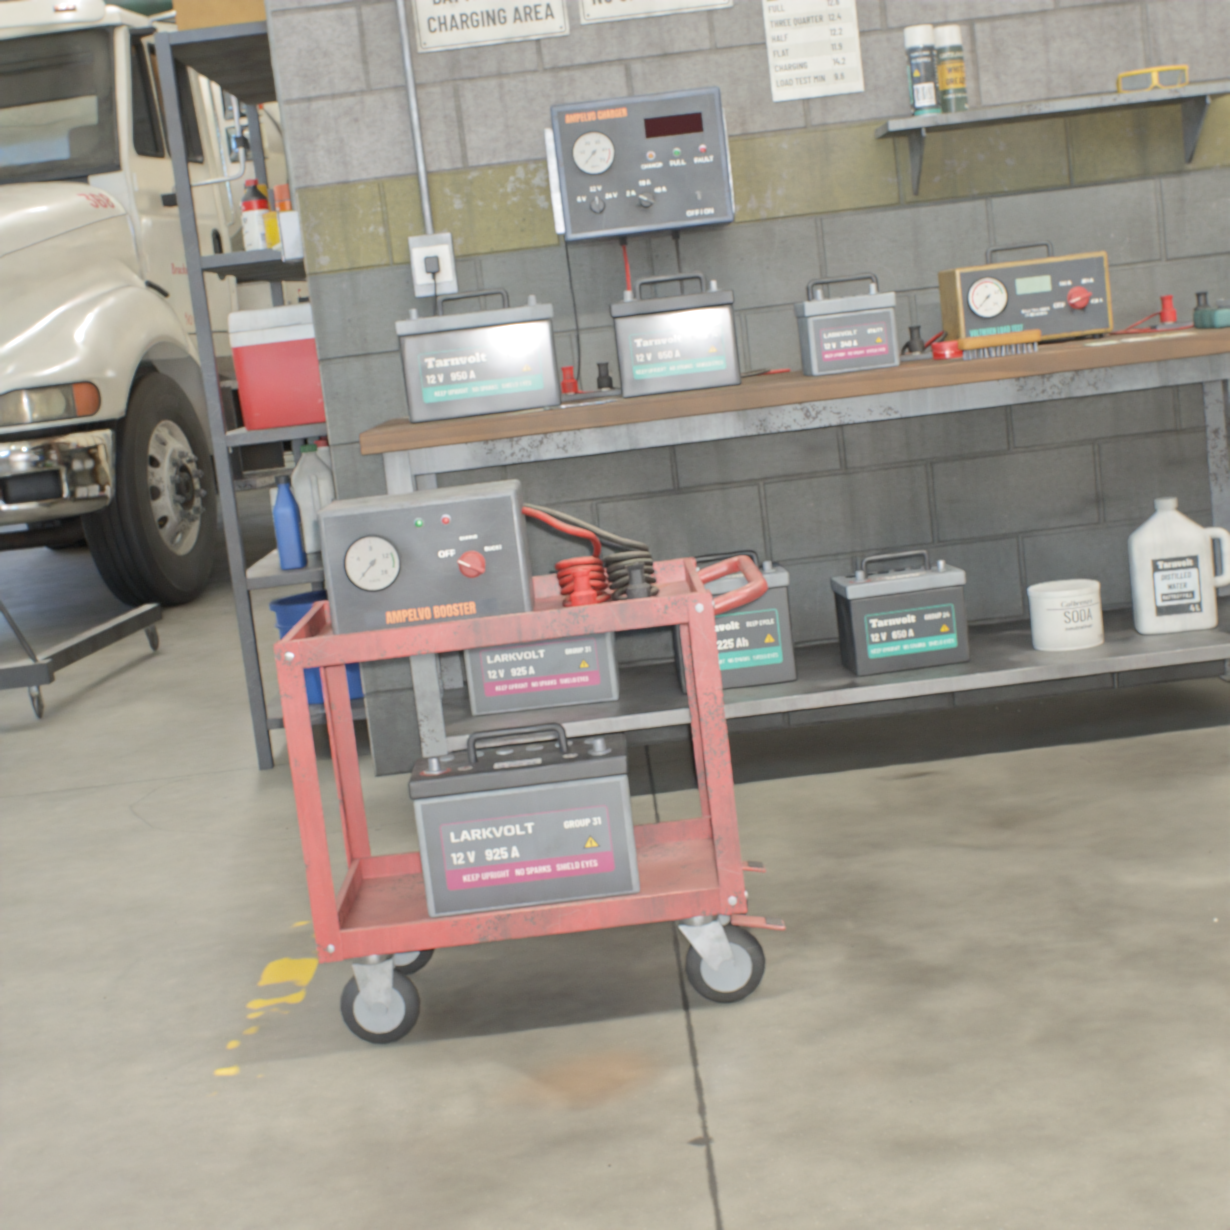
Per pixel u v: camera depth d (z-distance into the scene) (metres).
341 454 4.798
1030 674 4.249
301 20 4.663
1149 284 4.776
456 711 4.532
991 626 4.810
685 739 4.907
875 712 4.902
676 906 2.933
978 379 4.118
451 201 4.723
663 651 4.874
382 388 4.778
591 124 4.497
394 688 4.875
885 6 4.684
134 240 9.225
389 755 4.897
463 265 4.743
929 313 4.778
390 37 4.672
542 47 4.680
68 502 8.138
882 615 4.356
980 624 4.882
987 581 4.865
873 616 4.355
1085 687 4.903
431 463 4.168
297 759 2.889
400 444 4.116
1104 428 4.820
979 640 4.642
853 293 4.767
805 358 4.316
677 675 4.536
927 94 4.513
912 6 4.682
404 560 3.022
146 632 7.630
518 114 4.700
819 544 4.846
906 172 4.732
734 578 4.372
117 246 9.068
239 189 10.763
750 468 4.819
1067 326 4.485
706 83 4.697
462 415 4.268
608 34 4.679
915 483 4.830
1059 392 4.170
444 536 3.018
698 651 2.878
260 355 5.128
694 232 4.745
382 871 3.345
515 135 4.706
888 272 4.762
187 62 5.228
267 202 5.195
